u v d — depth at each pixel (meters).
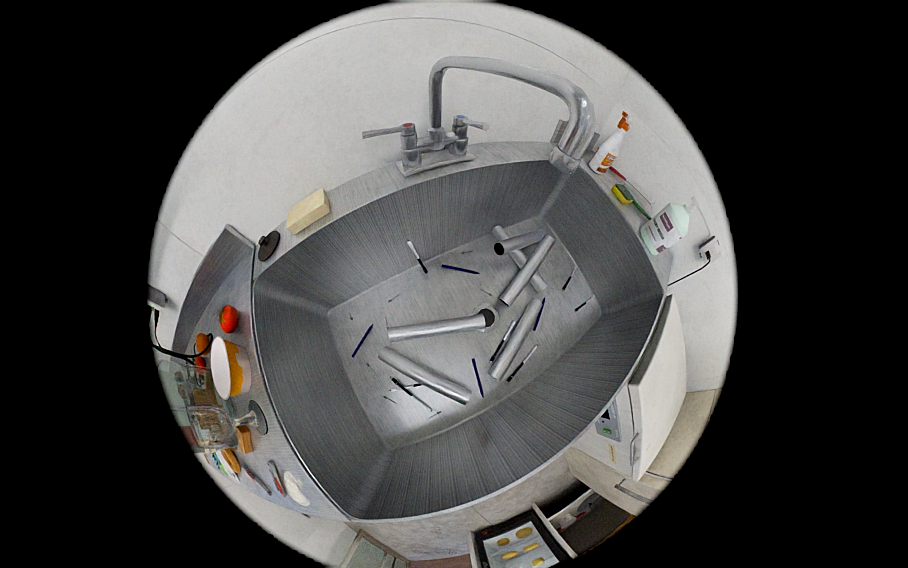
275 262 0.234
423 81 0.154
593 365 0.292
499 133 0.324
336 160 0.236
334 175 0.263
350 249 0.335
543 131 0.336
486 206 0.428
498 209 0.464
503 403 0.403
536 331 0.479
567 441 0.158
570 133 0.067
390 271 0.491
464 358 0.457
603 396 0.187
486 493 0.136
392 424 0.396
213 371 0.106
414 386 0.425
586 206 0.400
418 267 0.532
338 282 0.404
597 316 0.491
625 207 0.307
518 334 0.440
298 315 0.344
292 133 0.132
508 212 0.502
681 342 0.220
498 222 0.532
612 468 0.260
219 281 0.204
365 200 0.264
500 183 0.364
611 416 0.298
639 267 0.296
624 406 0.255
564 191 0.448
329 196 0.272
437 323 0.448
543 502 0.602
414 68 0.122
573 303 0.505
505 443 0.241
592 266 0.480
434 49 0.087
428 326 0.443
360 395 0.418
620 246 0.342
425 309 0.495
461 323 0.445
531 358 0.455
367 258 0.390
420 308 0.496
